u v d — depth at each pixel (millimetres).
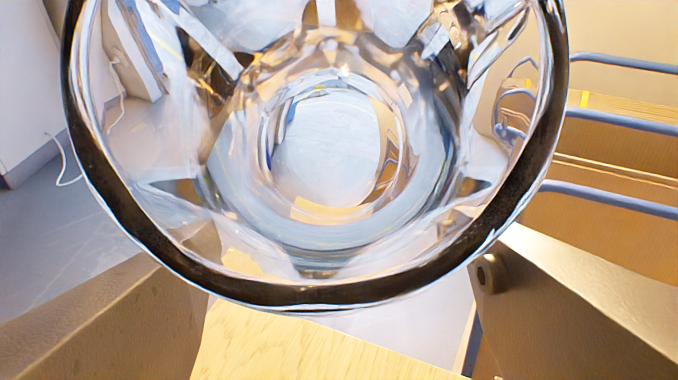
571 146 1117
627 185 1005
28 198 1783
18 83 1731
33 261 1581
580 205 1065
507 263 76
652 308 54
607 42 1144
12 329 60
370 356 403
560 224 1104
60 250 1608
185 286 85
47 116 1863
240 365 402
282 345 413
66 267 1559
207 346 415
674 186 979
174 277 81
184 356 85
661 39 1097
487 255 78
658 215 767
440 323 1370
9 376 50
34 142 1841
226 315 435
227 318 432
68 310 64
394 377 390
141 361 72
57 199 1773
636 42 1120
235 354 409
